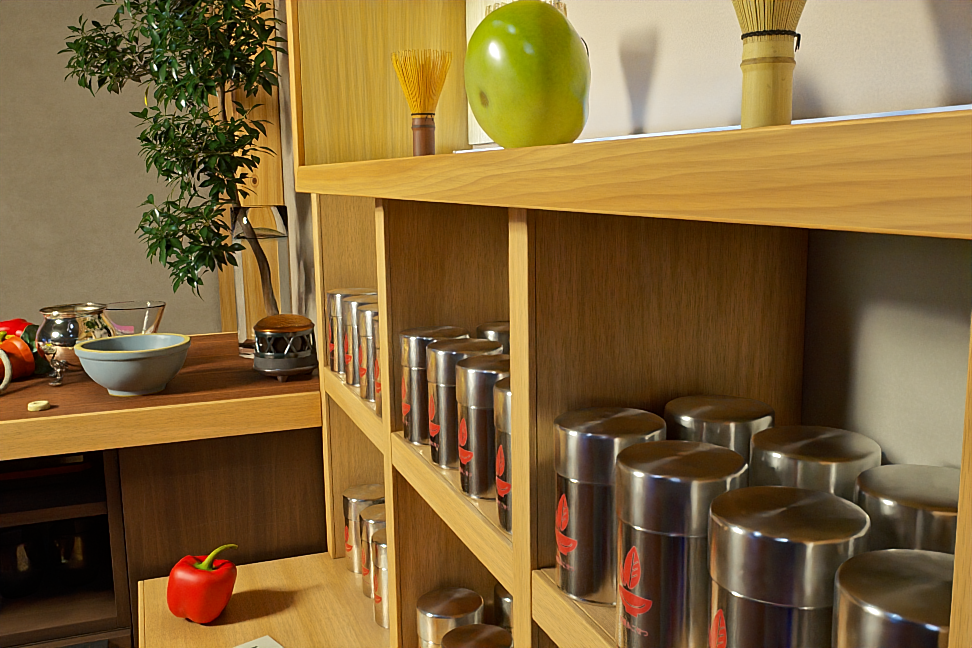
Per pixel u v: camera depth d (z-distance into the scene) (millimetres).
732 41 606
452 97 1065
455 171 521
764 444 503
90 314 1355
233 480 1282
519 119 523
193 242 1309
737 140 277
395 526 942
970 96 438
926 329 547
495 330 886
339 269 1240
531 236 565
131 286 3238
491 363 727
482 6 1003
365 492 1254
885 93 487
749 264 623
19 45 3013
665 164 315
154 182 3214
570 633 547
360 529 1172
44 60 3044
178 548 1269
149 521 1250
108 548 1508
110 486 1246
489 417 712
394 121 1046
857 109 507
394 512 939
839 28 515
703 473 456
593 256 581
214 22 1193
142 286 3250
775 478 492
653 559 464
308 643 1064
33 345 1398
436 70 934
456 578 974
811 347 643
